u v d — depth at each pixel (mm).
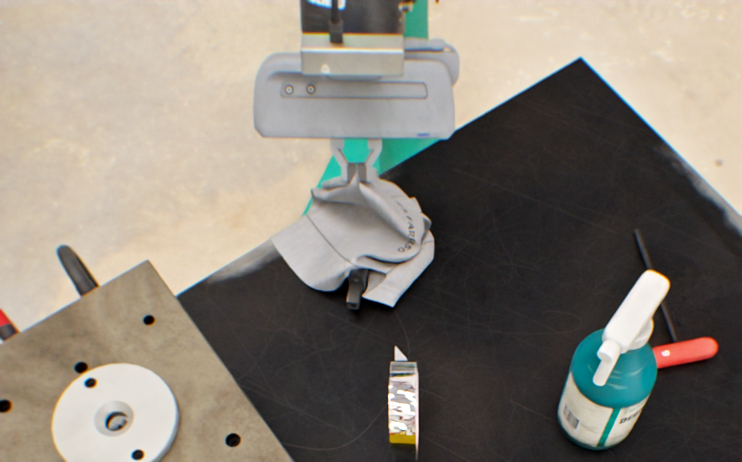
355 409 969
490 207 1059
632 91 2225
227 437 741
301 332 1001
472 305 1013
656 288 741
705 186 1069
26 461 731
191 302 1014
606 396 834
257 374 984
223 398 750
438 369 986
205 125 2188
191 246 2069
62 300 2020
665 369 986
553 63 2255
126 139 2174
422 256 1019
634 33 2289
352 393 976
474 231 1047
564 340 998
